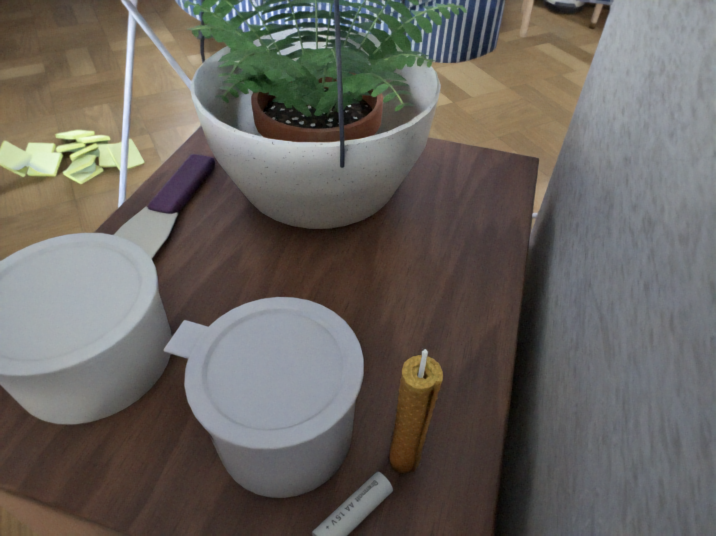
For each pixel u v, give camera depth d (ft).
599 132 1.268
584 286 1.047
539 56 6.972
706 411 0.478
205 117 1.243
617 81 1.204
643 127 0.903
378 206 1.465
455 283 1.390
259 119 1.357
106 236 1.162
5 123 5.516
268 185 1.274
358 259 1.445
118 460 1.036
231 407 0.849
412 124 1.229
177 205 1.539
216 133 1.244
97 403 1.046
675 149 0.721
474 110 5.932
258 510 0.976
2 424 1.083
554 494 0.903
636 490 0.584
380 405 1.134
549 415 1.078
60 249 1.140
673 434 0.530
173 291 1.348
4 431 1.073
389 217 1.572
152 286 1.062
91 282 1.075
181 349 0.919
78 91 6.028
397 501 0.993
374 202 1.408
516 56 6.955
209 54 6.784
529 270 1.938
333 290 1.363
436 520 0.971
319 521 0.965
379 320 1.297
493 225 1.558
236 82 1.178
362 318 1.300
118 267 1.106
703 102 0.662
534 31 7.558
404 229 1.536
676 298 0.601
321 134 1.302
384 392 1.156
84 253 1.133
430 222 1.561
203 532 0.947
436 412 1.125
